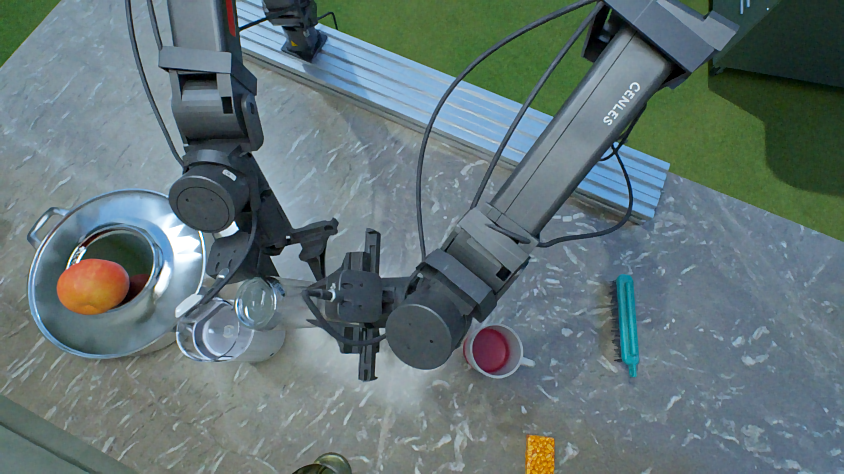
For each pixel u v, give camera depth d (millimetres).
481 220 340
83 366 662
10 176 753
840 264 721
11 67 818
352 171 762
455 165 768
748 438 641
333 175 759
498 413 648
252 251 418
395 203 745
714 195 756
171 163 763
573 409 651
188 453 628
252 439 634
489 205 344
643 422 646
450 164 768
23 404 645
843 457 635
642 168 725
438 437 637
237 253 405
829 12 1314
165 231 664
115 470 766
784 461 633
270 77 818
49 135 777
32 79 811
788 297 704
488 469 626
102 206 676
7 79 810
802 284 711
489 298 360
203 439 633
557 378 664
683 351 677
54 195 743
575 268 715
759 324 691
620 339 645
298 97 805
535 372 666
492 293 361
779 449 637
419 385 658
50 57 826
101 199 680
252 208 426
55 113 790
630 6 285
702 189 759
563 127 322
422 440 636
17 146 770
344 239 725
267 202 456
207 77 403
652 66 297
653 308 697
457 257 366
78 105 796
